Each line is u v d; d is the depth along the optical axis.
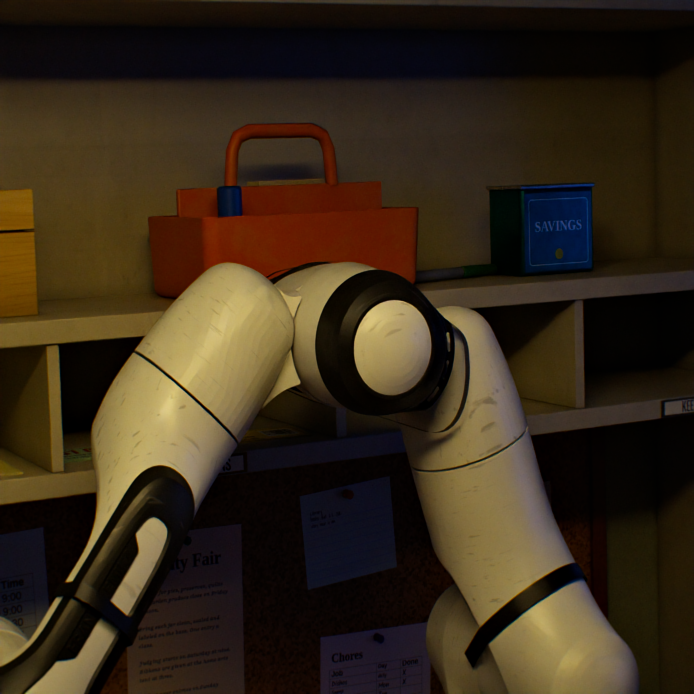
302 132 1.643
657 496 2.062
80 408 1.686
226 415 1.252
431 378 1.268
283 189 1.638
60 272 1.667
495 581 1.356
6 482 1.409
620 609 2.050
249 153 1.760
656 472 2.064
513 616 1.347
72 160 1.666
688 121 1.960
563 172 1.959
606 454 2.025
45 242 1.658
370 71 1.825
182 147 1.723
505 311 1.813
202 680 1.765
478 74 1.893
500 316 1.823
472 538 1.357
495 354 1.354
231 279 1.268
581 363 1.699
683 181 1.976
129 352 1.708
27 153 1.644
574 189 1.777
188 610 1.753
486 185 1.908
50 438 1.430
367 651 1.862
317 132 1.652
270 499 1.793
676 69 1.974
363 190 1.686
